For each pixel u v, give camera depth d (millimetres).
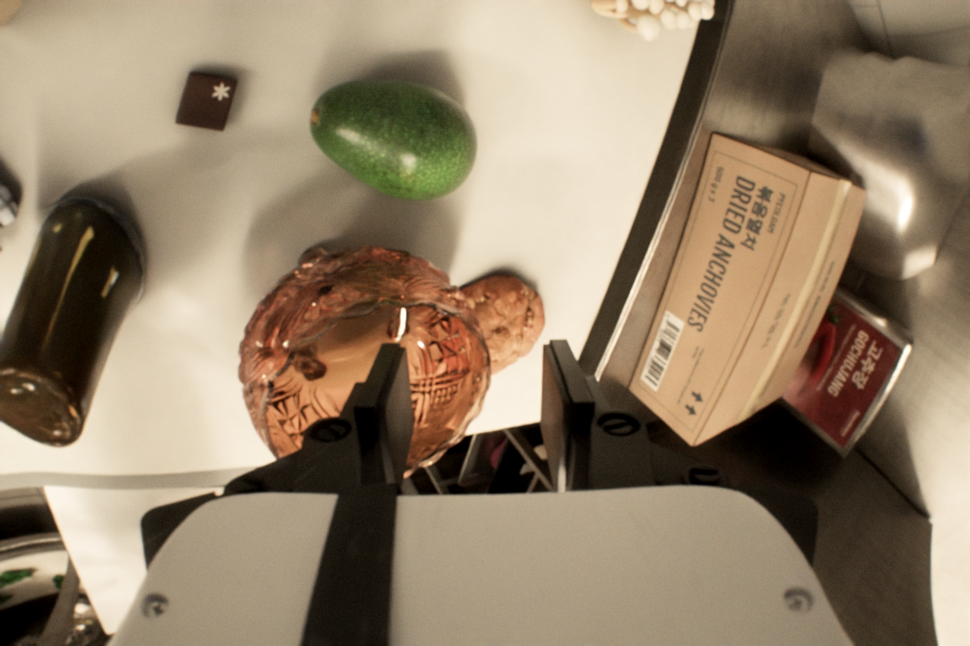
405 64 268
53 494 333
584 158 373
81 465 278
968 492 559
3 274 183
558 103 334
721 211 441
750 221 413
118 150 205
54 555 938
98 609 440
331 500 68
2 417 126
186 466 337
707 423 500
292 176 272
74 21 147
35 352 128
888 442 739
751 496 82
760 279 414
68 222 181
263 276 296
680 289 505
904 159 399
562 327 471
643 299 515
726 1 360
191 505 82
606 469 84
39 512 1036
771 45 407
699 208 464
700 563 51
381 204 311
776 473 681
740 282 435
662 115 388
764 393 566
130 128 203
